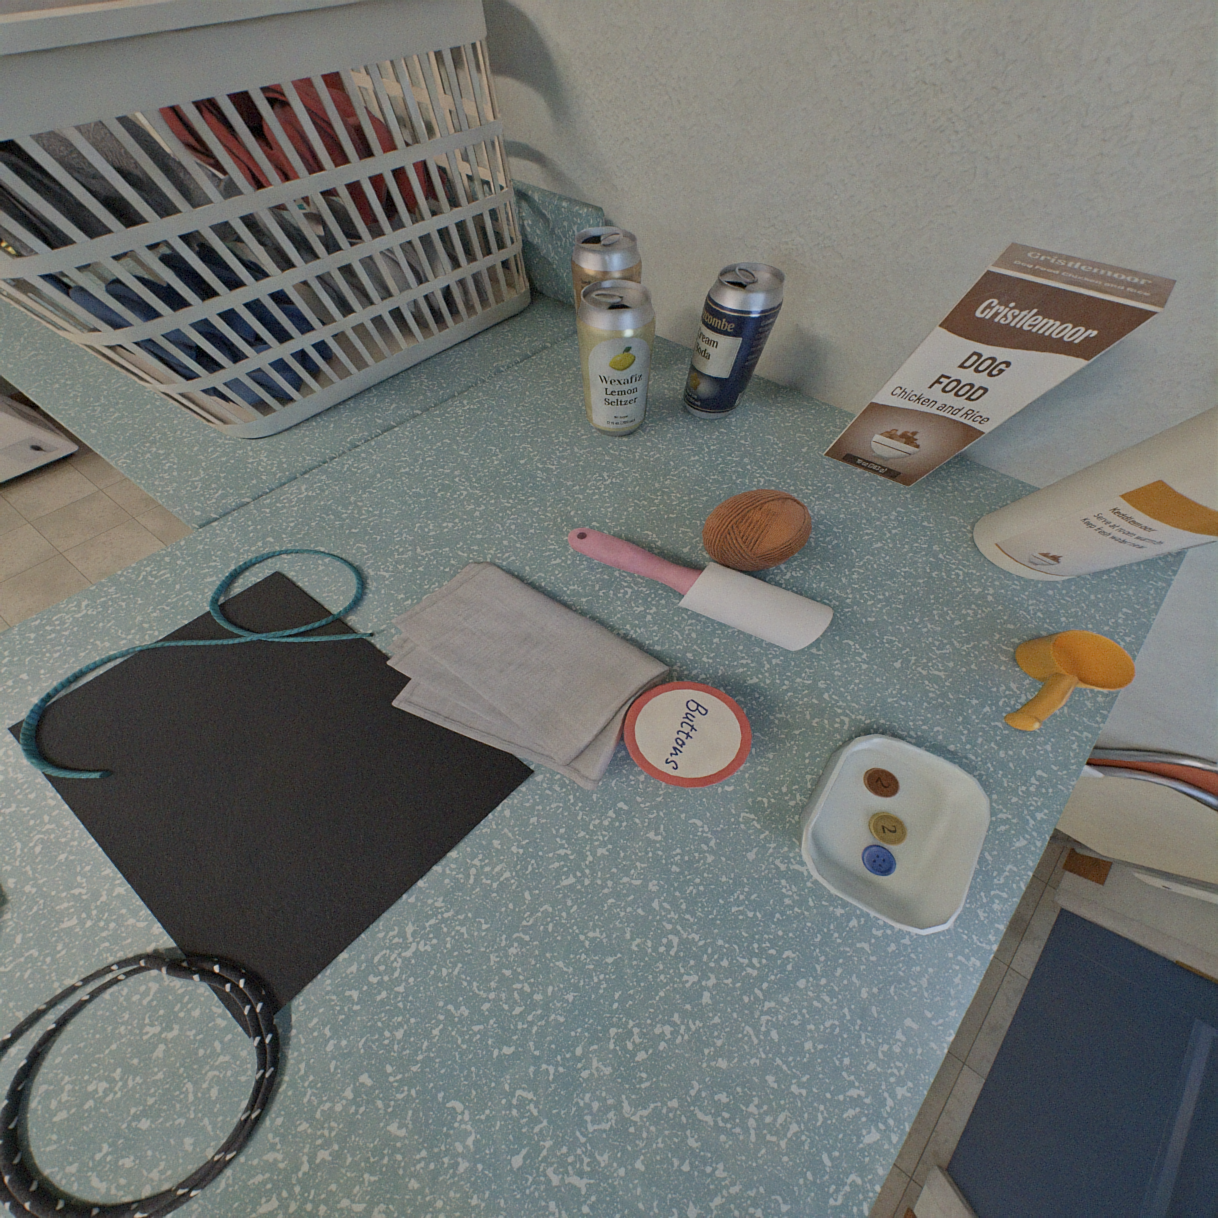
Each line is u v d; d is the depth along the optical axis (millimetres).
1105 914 823
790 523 223
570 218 355
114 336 241
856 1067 176
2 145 215
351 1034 178
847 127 233
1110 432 283
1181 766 525
